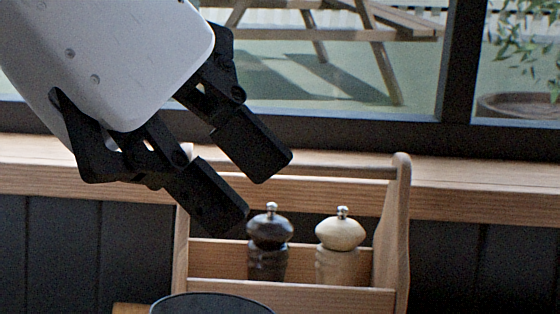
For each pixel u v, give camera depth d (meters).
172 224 1.454
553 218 1.355
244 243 1.335
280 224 1.252
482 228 1.403
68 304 1.506
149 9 0.580
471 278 1.423
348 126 1.512
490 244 1.406
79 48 0.552
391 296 1.194
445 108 1.488
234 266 1.344
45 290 1.504
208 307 0.914
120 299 1.494
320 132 1.519
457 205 1.366
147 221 1.455
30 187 1.429
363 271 1.331
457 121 1.491
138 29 0.571
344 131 1.515
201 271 1.350
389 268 1.232
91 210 1.460
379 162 1.467
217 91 0.596
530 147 1.490
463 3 1.444
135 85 0.559
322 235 1.252
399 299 1.191
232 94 0.599
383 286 1.258
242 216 0.568
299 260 1.335
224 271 1.348
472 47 1.459
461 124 1.492
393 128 1.505
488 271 1.417
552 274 1.408
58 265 1.490
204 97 0.618
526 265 1.409
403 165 1.202
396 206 1.213
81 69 0.549
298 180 1.382
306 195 1.386
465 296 1.431
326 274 1.264
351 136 1.516
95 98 0.549
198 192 0.568
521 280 1.415
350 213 1.386
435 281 1.430
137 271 1.479
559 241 1.394
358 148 1.520
